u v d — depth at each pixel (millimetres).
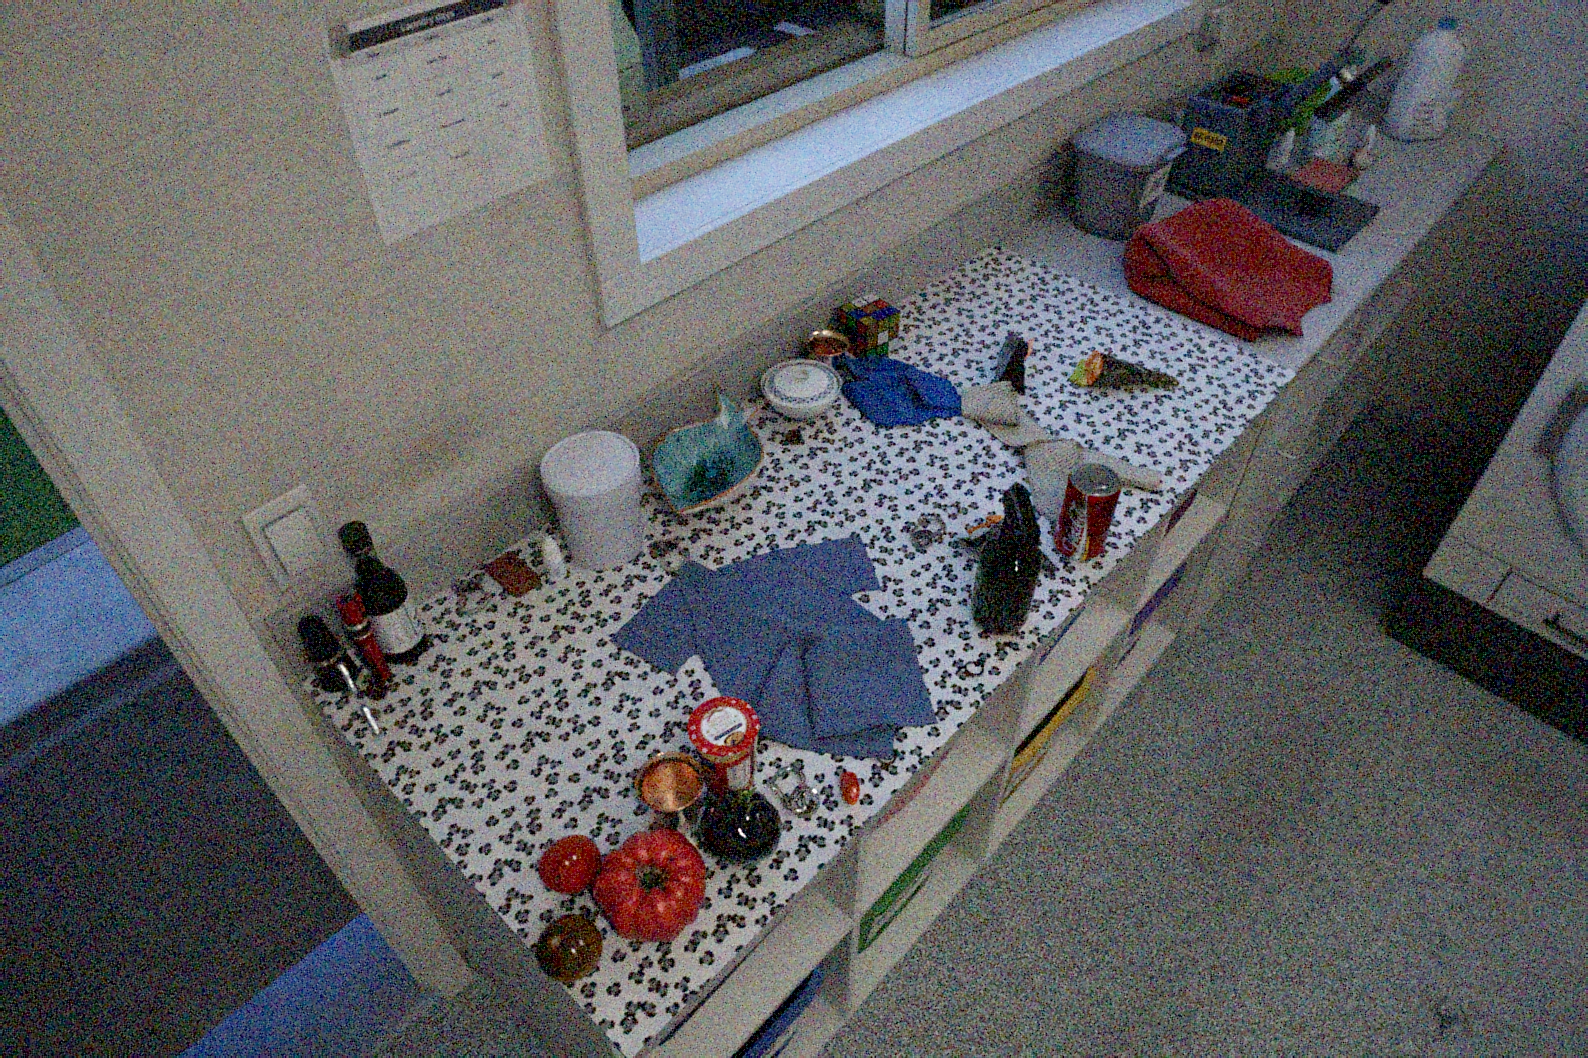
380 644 1132
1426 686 2228
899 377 1495
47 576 2491
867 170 1475
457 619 1212
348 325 994
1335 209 1944
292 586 1096
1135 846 1959
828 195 1436
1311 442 1936
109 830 1977
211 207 838
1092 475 1222
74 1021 1701
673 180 1387
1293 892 1883
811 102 1517
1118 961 1795
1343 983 1755
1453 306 2532
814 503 1357
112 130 751
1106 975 1777
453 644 1184
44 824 1984
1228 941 1817
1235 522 1947
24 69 687
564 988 916
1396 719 2165
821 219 1481
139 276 821
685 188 1380
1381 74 1736
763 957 1305
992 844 1841
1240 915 1852
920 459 1422
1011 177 1835
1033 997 1751
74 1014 1710
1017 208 1869
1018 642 1184
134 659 2298
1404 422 2787
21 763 2088
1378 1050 1669
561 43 997
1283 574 2482
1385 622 2366
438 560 1217
